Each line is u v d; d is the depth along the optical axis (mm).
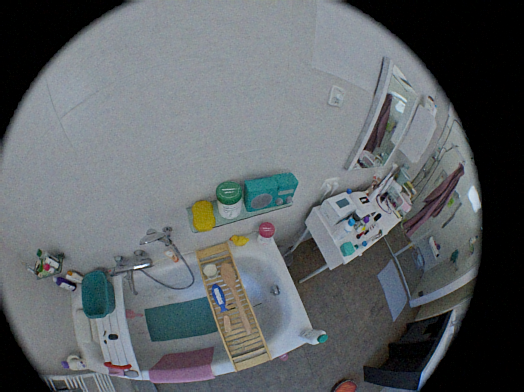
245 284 1198
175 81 230
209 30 136
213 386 847
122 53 112
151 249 766
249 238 975
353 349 919
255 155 498
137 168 383
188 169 460
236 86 284
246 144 450
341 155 613
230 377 906
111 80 155
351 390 576
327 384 752
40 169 175
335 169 698
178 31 119
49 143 154
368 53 141
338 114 404
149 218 574
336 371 820
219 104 317
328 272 1399
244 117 368
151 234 430
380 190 958
